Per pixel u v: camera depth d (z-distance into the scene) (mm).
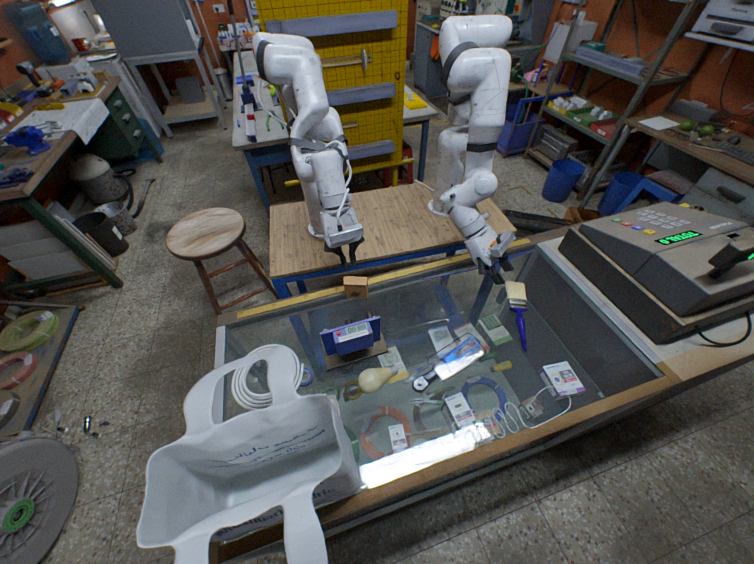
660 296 759
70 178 2624
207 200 2888
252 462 554
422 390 706
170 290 2159
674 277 718
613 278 857
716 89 1966
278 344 820
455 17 697
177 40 3176
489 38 704
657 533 1229
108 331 1947
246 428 465
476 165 837
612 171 2742
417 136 3647
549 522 1261
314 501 519
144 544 361
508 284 919
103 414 1605
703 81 2016
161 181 3141
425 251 1071
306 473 626
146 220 2709
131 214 2776
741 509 1270
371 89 1585
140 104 3455
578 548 1206
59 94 2457
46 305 1954
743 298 761
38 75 2776
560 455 1419
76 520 1313
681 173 2224
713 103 1996
